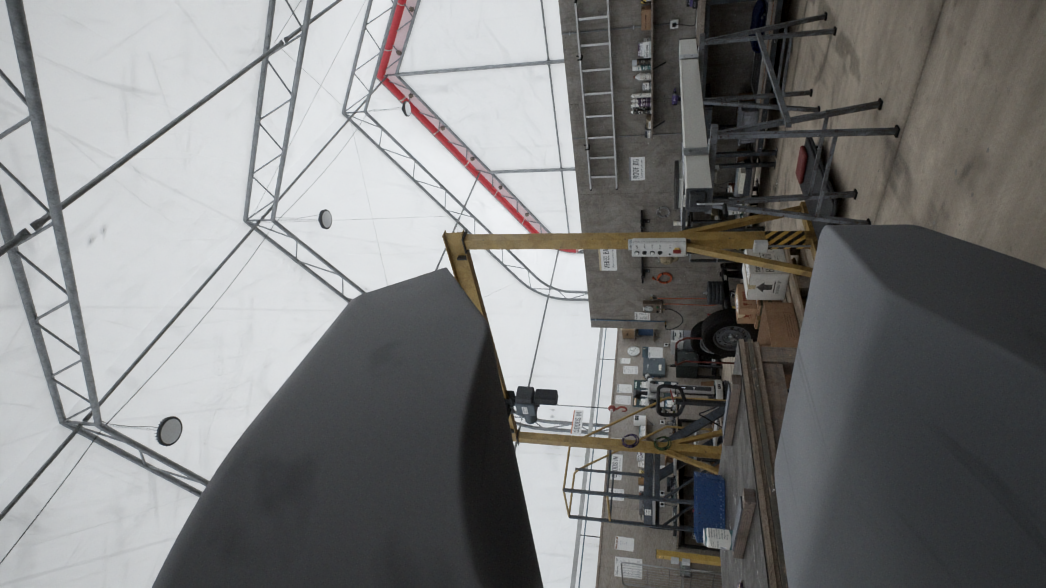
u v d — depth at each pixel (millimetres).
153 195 5986
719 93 6441
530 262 14615
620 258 8303
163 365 7246
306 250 9610
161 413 7007
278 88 7918
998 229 2063
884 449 67
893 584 71
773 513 1587
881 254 70
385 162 12046
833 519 81
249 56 6639
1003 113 2041
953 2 2401
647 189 7447
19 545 5613
